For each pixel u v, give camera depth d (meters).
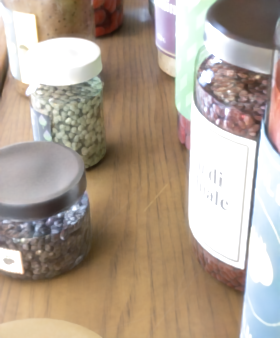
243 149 0.278
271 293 0.193
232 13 0.286
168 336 0.306
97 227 0.374
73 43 0.404
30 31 0.461
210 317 0.316
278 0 0.298
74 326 0.226
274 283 0.190
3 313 0.321
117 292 0.331
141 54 0.565
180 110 0.423
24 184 0.321
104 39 0.594
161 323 0.313
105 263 0.349
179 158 0.430
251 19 0.280
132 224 0.375
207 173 0.301
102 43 0.586
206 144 0.294
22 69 0.483
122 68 0.543
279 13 0.283
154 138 0.451
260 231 0.193
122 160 0.430
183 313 0.318
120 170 0.420
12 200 0.309
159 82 0.521
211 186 0.302
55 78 0.378
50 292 0.332
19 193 0.315
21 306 0.324
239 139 0.276
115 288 0.333
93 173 0.418
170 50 0.508
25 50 0.471
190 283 0.335
